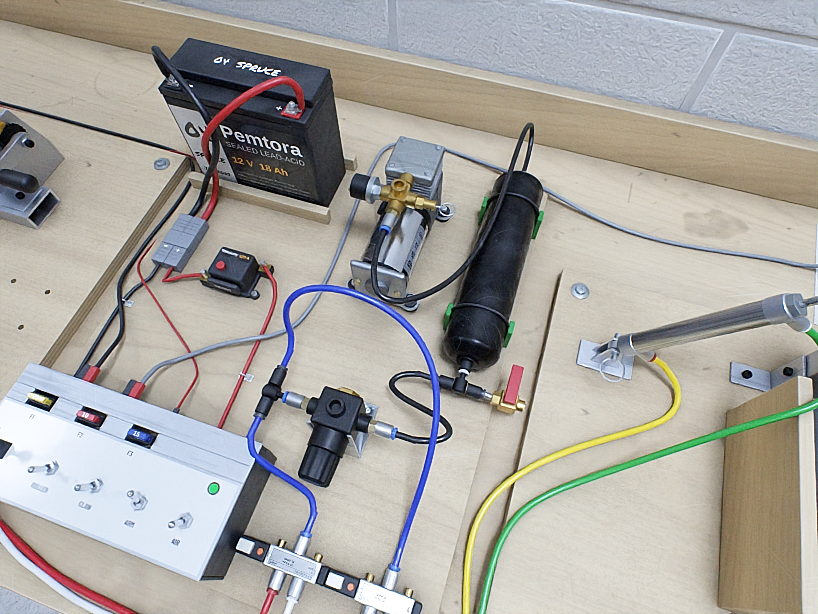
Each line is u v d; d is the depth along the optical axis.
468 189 0.703
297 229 0.674
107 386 0.576
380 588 0.462
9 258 0.649
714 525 0.497
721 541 0.488
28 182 0.601
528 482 0.517
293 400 0.486
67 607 0.487
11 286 0.630
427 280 0.636
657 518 0.501
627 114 0.668
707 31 0.576
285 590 0.481
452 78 0.707
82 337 0.618
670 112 0.659
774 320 0.408
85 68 0.845
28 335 0.599
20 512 0.527
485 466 0.544
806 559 0.380
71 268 0.641
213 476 0.466
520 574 0.479
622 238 0.678
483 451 0.551
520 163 0.740
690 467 0.523
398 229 0.579
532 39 0.649
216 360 0.589
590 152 0.738
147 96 0.813
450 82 0.714
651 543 0.490
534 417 0.548
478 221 0.669
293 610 0.473
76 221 0.675
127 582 0.496
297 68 0.572
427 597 0.477
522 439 0.552
